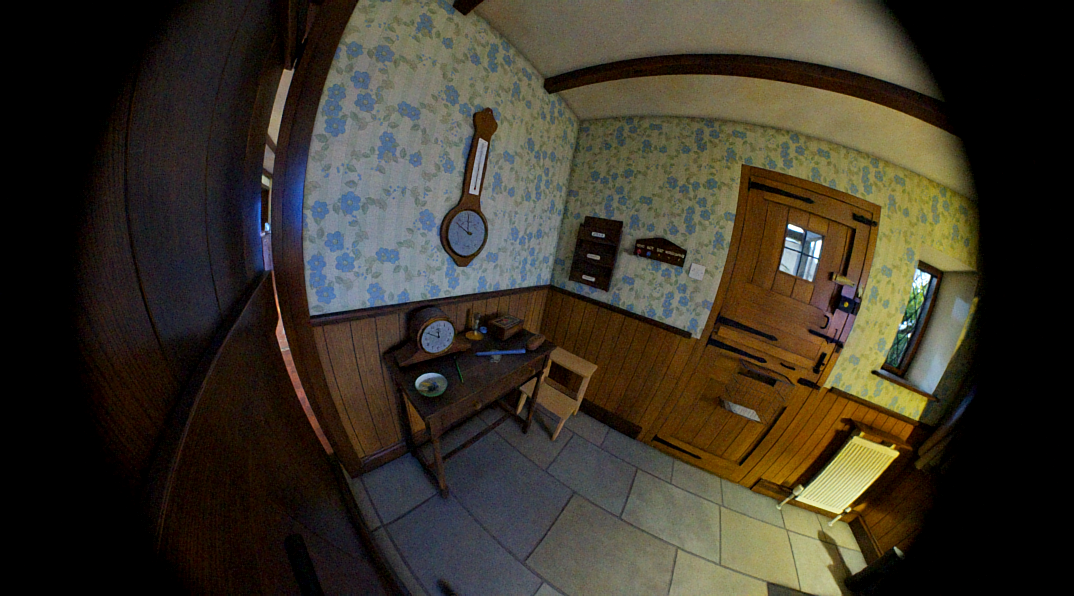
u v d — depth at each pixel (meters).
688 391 1.049
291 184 0.331
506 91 0.755
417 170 0.625
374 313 0.643
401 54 0.388
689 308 1.031
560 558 0.524
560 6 0.405
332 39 0.223
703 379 0.989
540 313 1.659
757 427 0.754
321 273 0.478
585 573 0.454
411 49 0.399
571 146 1.303
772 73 0.281
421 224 0.714
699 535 0.526
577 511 0.759
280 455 0.176
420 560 0.423
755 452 0.725
